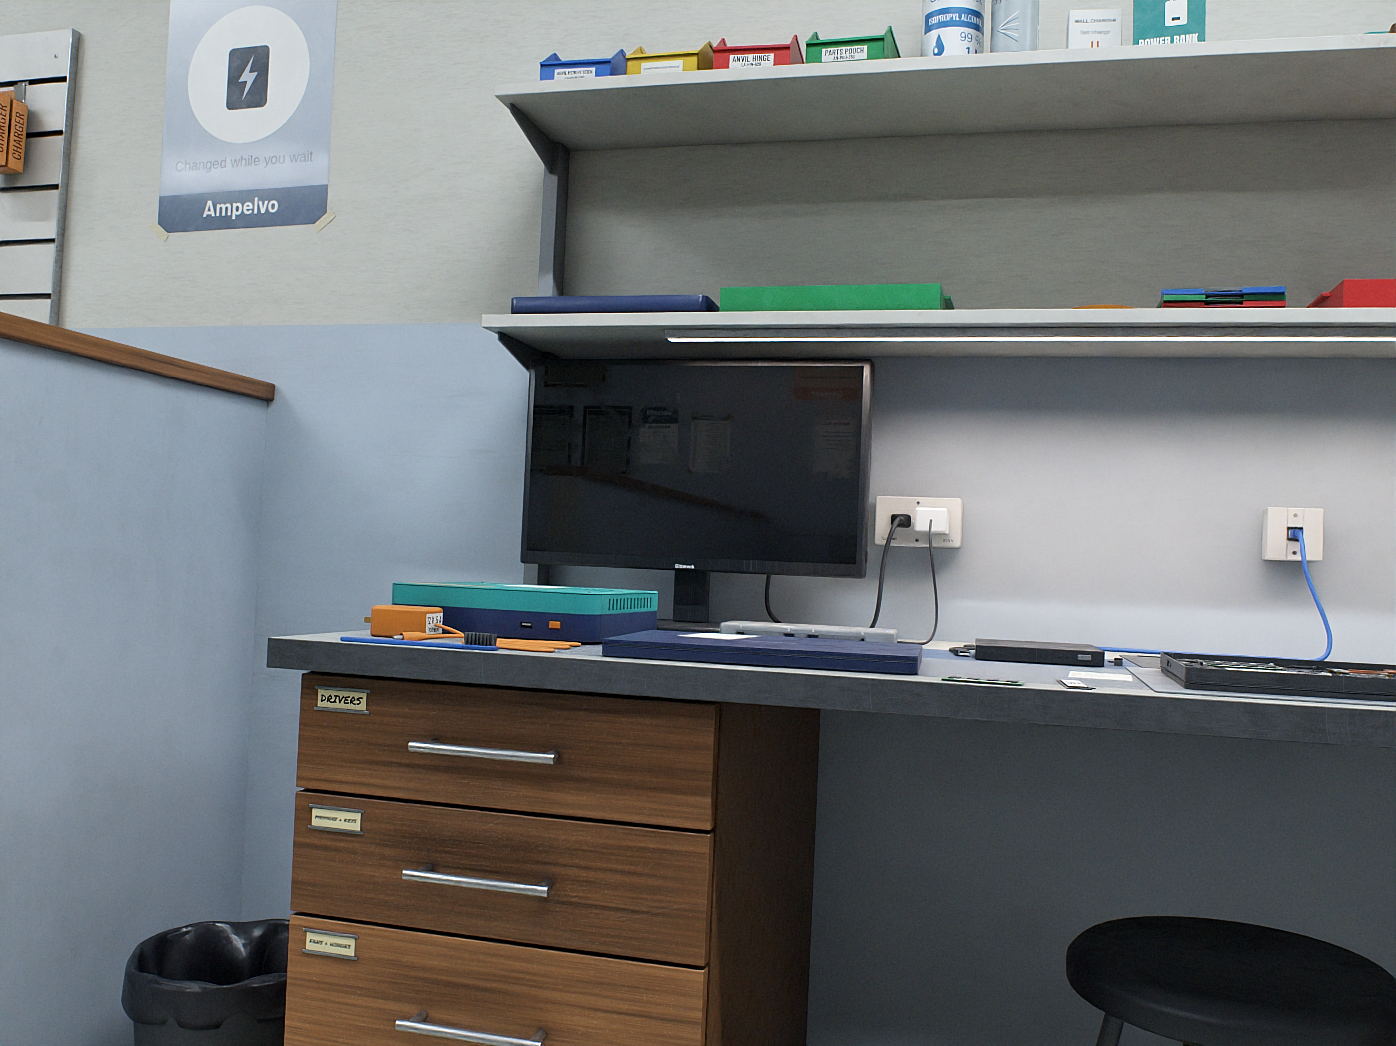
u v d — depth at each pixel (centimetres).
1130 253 170.8
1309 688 104.4
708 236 186.7
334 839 124.2
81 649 165.6
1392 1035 109.2
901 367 178.3
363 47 203.6
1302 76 150.5
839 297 157.6
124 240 214.3
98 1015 170.4
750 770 130.1
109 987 172.5
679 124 178.3
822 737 178.9
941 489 176.1
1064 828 169.7
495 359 194.9
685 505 170.0
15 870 155.2
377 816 123.0
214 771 194.7
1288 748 162.8
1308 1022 107.0
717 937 117.8
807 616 180.3
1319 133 165.0
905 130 176.6
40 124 217.9
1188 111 163.9
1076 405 171.8
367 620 133.6
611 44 192.2
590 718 117.7
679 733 115.4
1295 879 161.8
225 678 196.7
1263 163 166.7
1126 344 160.5
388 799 123.7
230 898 199.6
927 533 171.7
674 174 188.5
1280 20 166.9
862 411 164.3
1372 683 103.1
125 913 175.4
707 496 169.3
